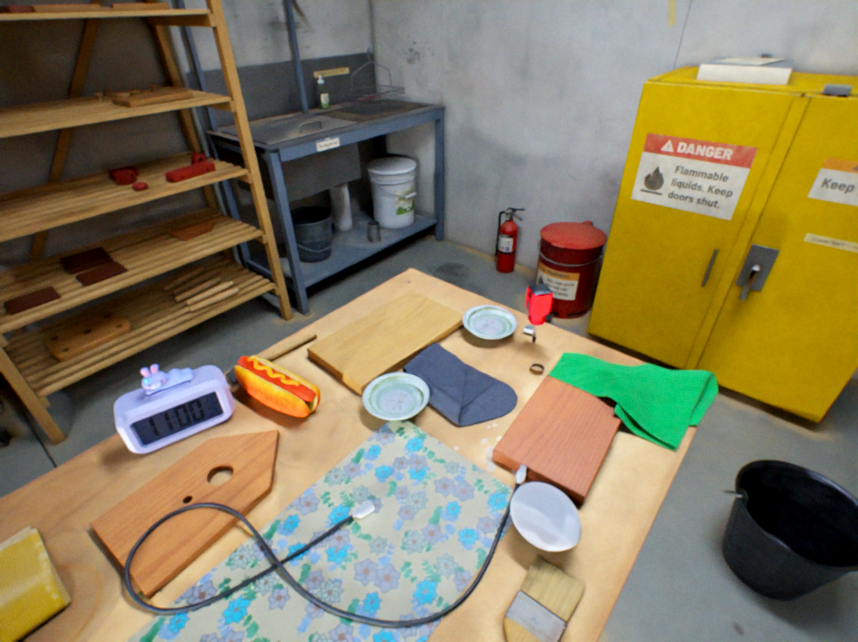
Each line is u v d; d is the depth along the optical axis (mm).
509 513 526
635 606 1226
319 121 2155
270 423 646
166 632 432
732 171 1482
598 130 2156
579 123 2199
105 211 1572
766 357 1670
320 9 2449
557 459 565
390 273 2754
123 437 575
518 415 626
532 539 469
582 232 2197
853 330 1463
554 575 462
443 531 509
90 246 1976
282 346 791
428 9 2444
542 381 682
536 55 2187
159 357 2130
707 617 1202
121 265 1796
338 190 2751
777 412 1787
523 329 821
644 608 1222
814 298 1493
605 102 2082
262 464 574
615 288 1939
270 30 2288
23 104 1700
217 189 2374
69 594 462
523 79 2280
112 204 1602
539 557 478
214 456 585
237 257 2603
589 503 536
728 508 1456
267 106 2412
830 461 1596
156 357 2130
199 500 533
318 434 629
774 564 1145
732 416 1774
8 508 543
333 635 427
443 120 2681
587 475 545
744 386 1770
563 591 449
